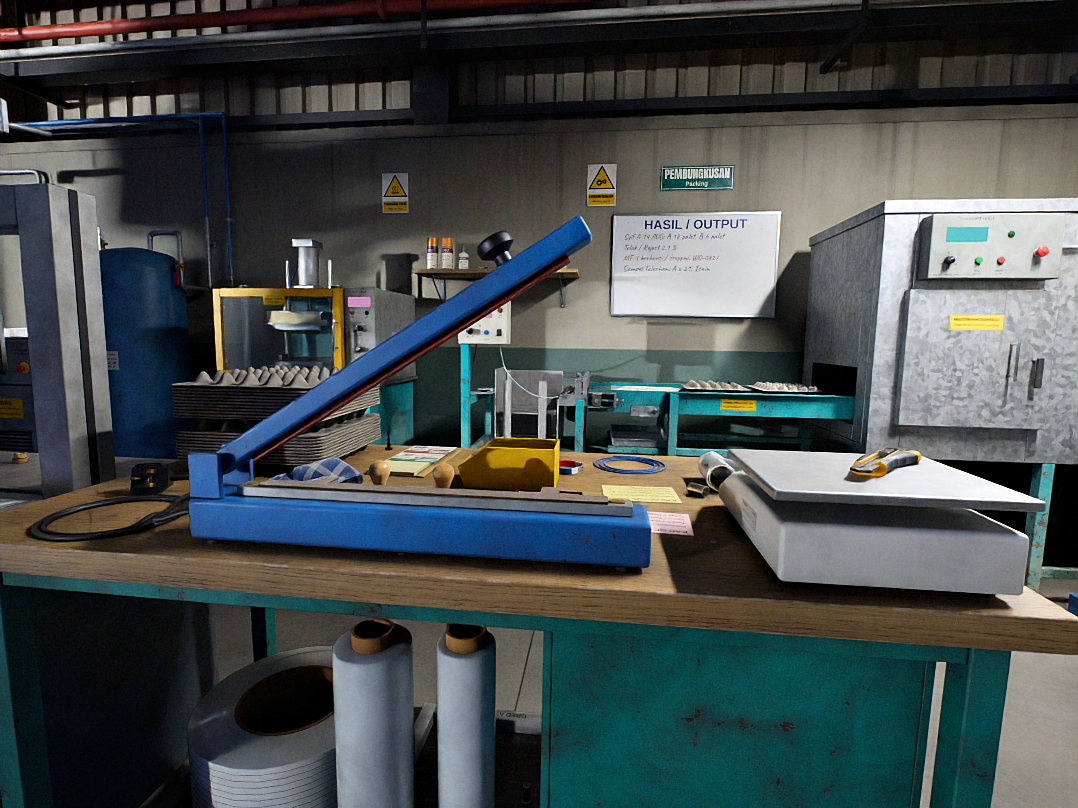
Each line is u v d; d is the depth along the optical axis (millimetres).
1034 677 1787
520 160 3233
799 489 558
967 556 538
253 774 900
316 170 3399
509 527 617
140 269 3118
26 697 756
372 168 3352
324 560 629
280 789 911
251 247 3511
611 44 2989
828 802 652
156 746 1184
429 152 3297
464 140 3262
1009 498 533
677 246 3162
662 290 3200
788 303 3132
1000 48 3065
